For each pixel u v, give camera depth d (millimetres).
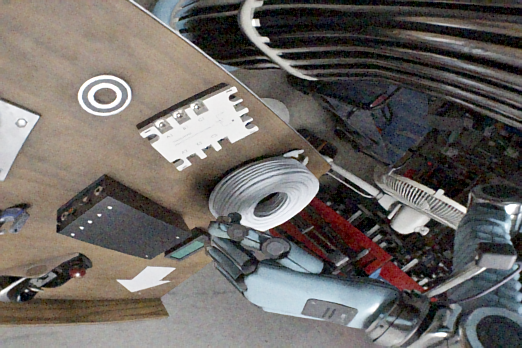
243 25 344
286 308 180
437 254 3652
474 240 206
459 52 162
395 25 206
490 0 110
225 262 218
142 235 284
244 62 550
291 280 171
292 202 392
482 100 204
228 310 716
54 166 211
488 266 116
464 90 218
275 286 173
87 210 217
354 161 2303
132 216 253
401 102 1357
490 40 139
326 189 2444
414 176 3796
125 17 145
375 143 1230
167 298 610
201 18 436
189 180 321
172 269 477
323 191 2445
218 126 246
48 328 311
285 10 270
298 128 1594
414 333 127
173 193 324
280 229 1477
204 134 245
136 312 475
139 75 192
